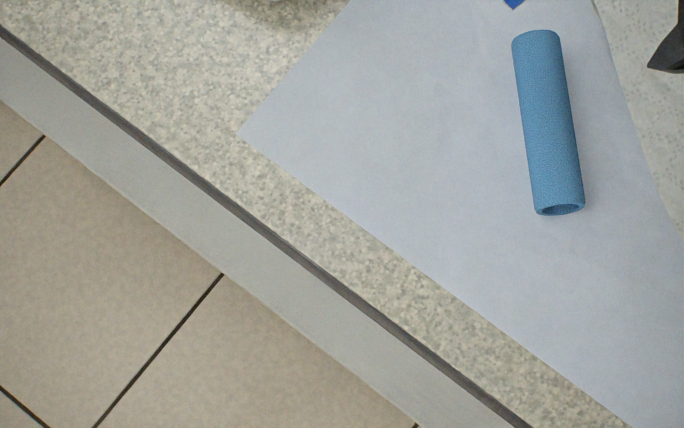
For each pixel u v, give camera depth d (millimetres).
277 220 482
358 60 503
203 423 1305
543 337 464
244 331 1335
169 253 1366
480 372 461
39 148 1410
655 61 363
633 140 489
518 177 485
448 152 489
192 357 1328
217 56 505
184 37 509
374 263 475
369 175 487
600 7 484
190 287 1353
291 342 1330
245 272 1128
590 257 474
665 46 353
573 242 476
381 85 499
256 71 503
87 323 1343
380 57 503
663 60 358
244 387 1316
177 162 495
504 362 462
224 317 1341
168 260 1363
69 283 1358
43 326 1343
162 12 513
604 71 499
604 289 470
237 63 504
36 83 1195
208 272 1358
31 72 1198
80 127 1178
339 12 510
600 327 465
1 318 1347
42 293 1355
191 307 1346
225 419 1305
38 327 1343
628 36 484
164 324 1340
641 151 487
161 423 1306
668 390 457
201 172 490
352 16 509
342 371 1319
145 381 1321
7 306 1351
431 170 487
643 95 483
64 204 1388
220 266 1131
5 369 1329
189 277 1356
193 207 1150
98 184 1394
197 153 492
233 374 1321
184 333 1336
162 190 1156
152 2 514
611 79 497
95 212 1384
